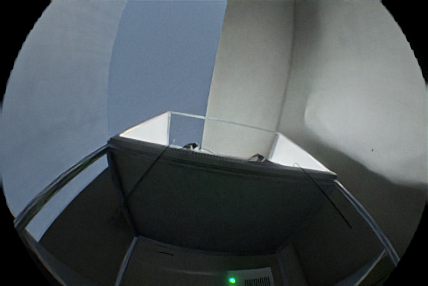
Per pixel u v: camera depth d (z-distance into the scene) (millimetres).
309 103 1290
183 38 1603
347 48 569
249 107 2002
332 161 877
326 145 983
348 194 446
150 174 575
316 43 1002
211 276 731
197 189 600
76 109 937
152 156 506
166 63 1691
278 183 588
